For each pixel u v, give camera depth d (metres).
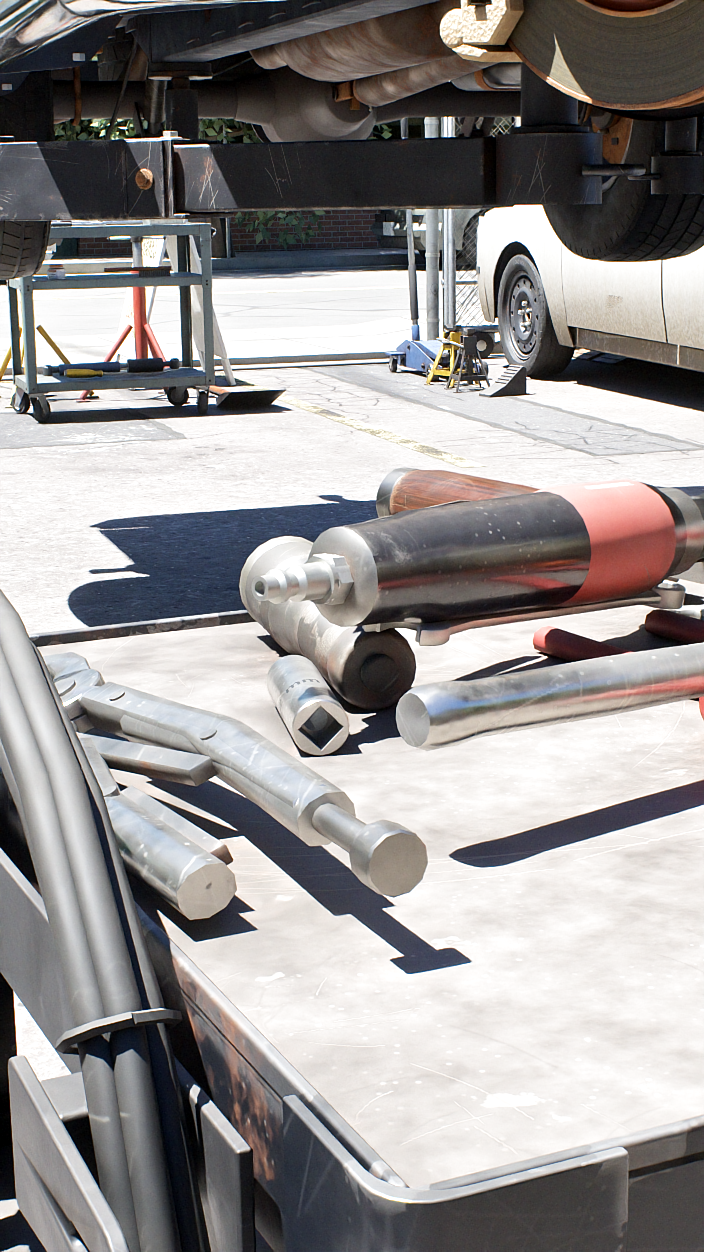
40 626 4.215
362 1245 0.334
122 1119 0.388
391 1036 0.402
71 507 5.809
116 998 0.392
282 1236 0.386
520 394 8.720
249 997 0.423
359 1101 0.374
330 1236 0.348
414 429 7.553
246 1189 0.382
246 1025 0.397
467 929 0.459
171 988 0.438
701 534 0.731
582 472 6.347
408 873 0.431
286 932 0.459
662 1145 0.350
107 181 2.184
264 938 0.456
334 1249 0.346
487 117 4.467
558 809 0.547
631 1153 0.347
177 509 5.740
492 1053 0.393
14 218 2.252
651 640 0.748
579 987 0.425
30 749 0.423
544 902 0.476
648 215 4.309
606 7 1.140
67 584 4.664
